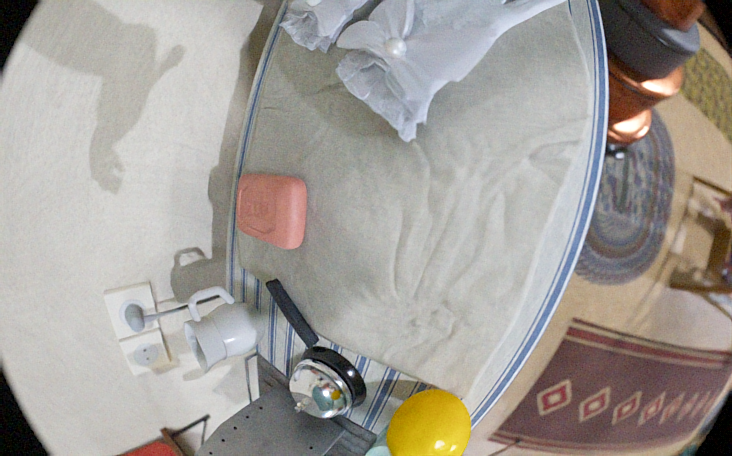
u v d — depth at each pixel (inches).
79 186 5.50
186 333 8.26
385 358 7.46
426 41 5.16
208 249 14.01
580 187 4.55
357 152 7.31
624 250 24.59
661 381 15.77
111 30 3.94
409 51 5.41
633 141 16.73
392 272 7.11
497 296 5.71
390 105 6.04
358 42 5.85
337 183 7.72
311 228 8.28
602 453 19.99
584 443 24.03
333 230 7.95
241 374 19.27
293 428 8.47
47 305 3.53
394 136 6.73
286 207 7.43
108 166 6.85
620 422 19.93
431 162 6.31
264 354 10.96
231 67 11.20
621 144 18.42
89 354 5.82
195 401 14.03
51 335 3.36
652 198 21.04
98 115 5.48
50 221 4.03
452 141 5.99
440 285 6.45
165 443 9.34
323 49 7.48
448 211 6.20
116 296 7.86
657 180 20.10
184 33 7.64
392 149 6.79
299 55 8.18
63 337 4.22
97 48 3.78
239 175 10.36
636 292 23.13
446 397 5.59
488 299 5.81
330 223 7.99
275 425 8.30
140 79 6.81
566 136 4.55
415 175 6.55
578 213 4.63
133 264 9.18
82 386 4.52
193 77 9.44
